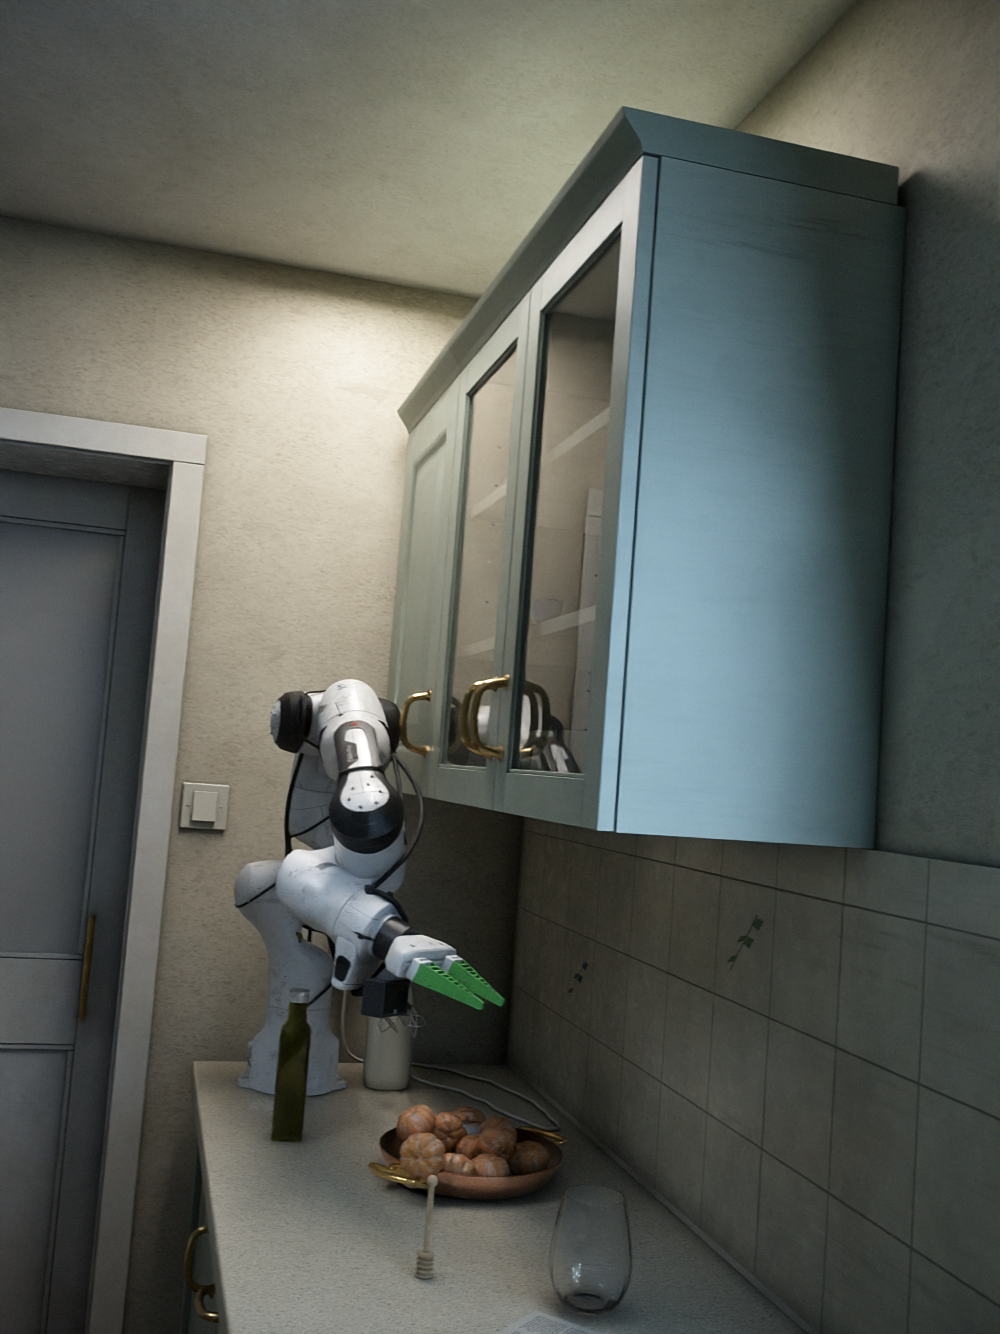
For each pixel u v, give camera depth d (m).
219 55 1.774
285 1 1.635
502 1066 2.465
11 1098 2.564
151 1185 2.351
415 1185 1.686
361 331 2.551
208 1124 1.940
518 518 1.645
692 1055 1.692
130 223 2.370
